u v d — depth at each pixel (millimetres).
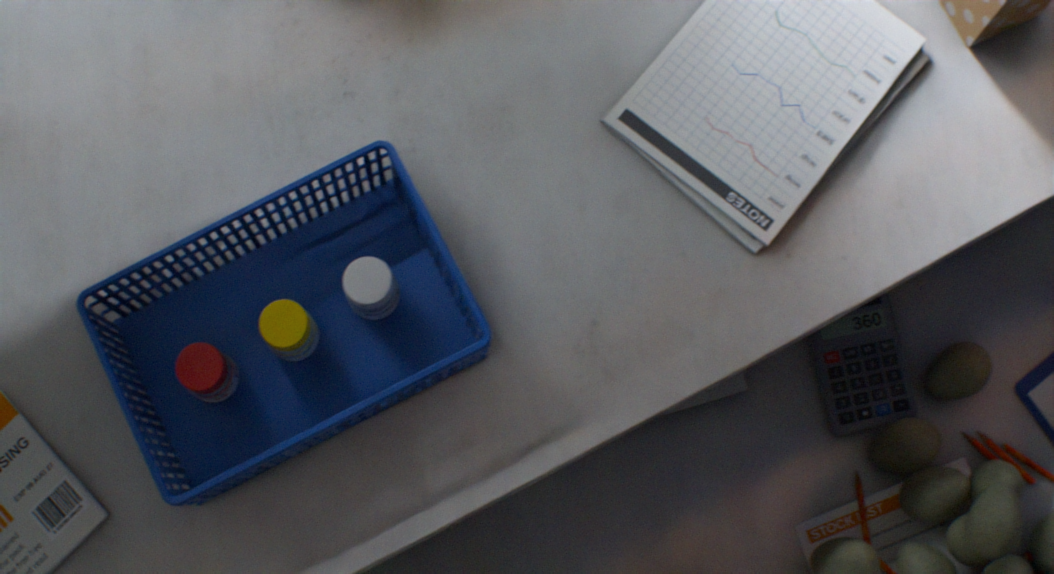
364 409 1019
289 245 1136
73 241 1138
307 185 1072
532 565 1323
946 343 1382
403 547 1081
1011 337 1385
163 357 1112
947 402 1367
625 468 1347
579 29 1190
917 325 1387
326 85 1174
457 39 1186
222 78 1175
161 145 1160
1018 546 1332
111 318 1122
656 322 1127
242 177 1153
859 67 1173
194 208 1146
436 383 1113
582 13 1194
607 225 1147
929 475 1298
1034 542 1295
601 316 1128
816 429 1359
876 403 1353
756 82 1168
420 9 1193
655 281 1136
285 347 1051
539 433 1104
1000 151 1169
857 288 1137
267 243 1136
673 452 1352
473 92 1174
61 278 1130
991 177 1163
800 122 1159
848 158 1165
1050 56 1193
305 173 1155
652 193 1154
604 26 1191
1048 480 1349
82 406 1104
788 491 1344
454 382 1113
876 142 1169
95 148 1158
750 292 1135
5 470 1082
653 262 1140
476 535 1330
